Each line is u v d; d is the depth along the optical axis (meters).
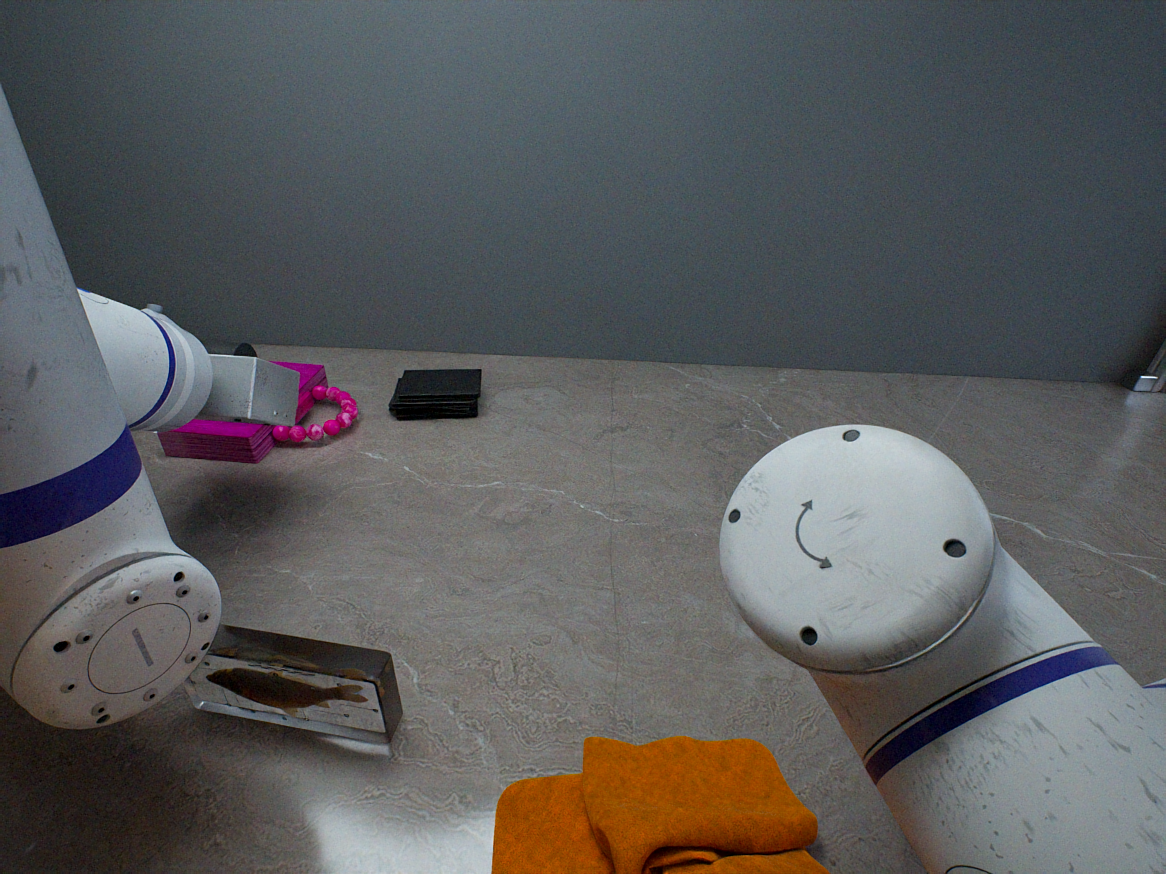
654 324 0.975
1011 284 0.918
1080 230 0.872
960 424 0.867
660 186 0.862
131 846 0.380
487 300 0.964
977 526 0.200
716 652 0.520
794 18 0.749
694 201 0.871
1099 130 0.802
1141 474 0.773
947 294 0.931
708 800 0.405
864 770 0.436
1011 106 0.792
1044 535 0.664
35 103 0.833
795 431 0.835
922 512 0.208
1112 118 0.794
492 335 0.996
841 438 0.238
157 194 0.894
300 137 0.844
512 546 0.623
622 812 0.371
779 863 0.365
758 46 0.767
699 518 0.671
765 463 0.255
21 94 0.827
